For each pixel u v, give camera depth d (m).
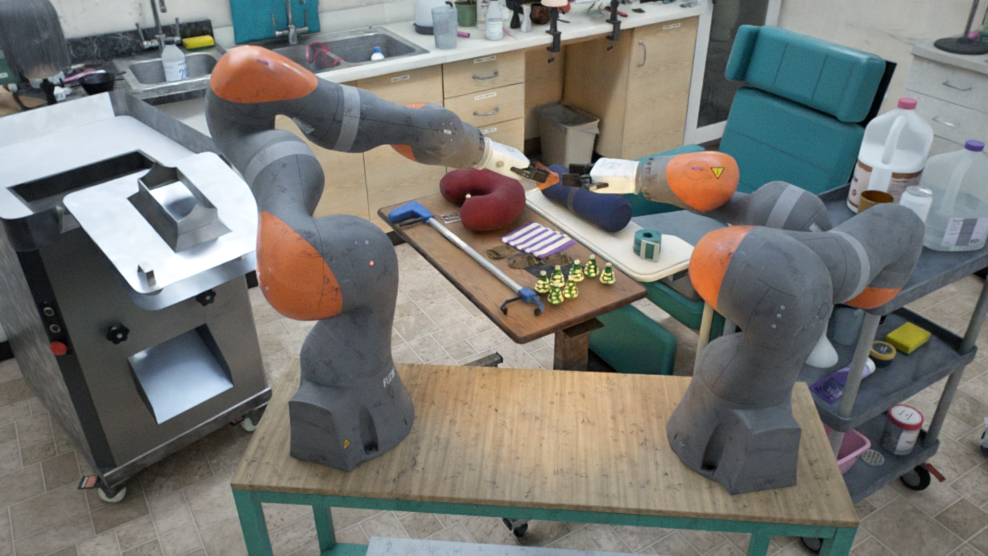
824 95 2.396
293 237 1.321
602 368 2.696
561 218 2.335
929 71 3.262
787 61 2.490
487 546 1.927
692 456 1.461
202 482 2.448
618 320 2.566
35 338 2.202
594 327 1.919
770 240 1.286
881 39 3.902
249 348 2.482
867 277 1.437
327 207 3.352
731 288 1.291
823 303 1.258
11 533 2.288
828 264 1.398
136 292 1.783
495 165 1.796
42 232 1.862
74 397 2.162
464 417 1.592
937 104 3.272
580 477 1.453
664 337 2.397
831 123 2.407
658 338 2.413
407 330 3.113
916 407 2.710
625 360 2.598
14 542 2.261
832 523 1.368
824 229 1.619
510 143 3.708
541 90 4.339
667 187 1.747
